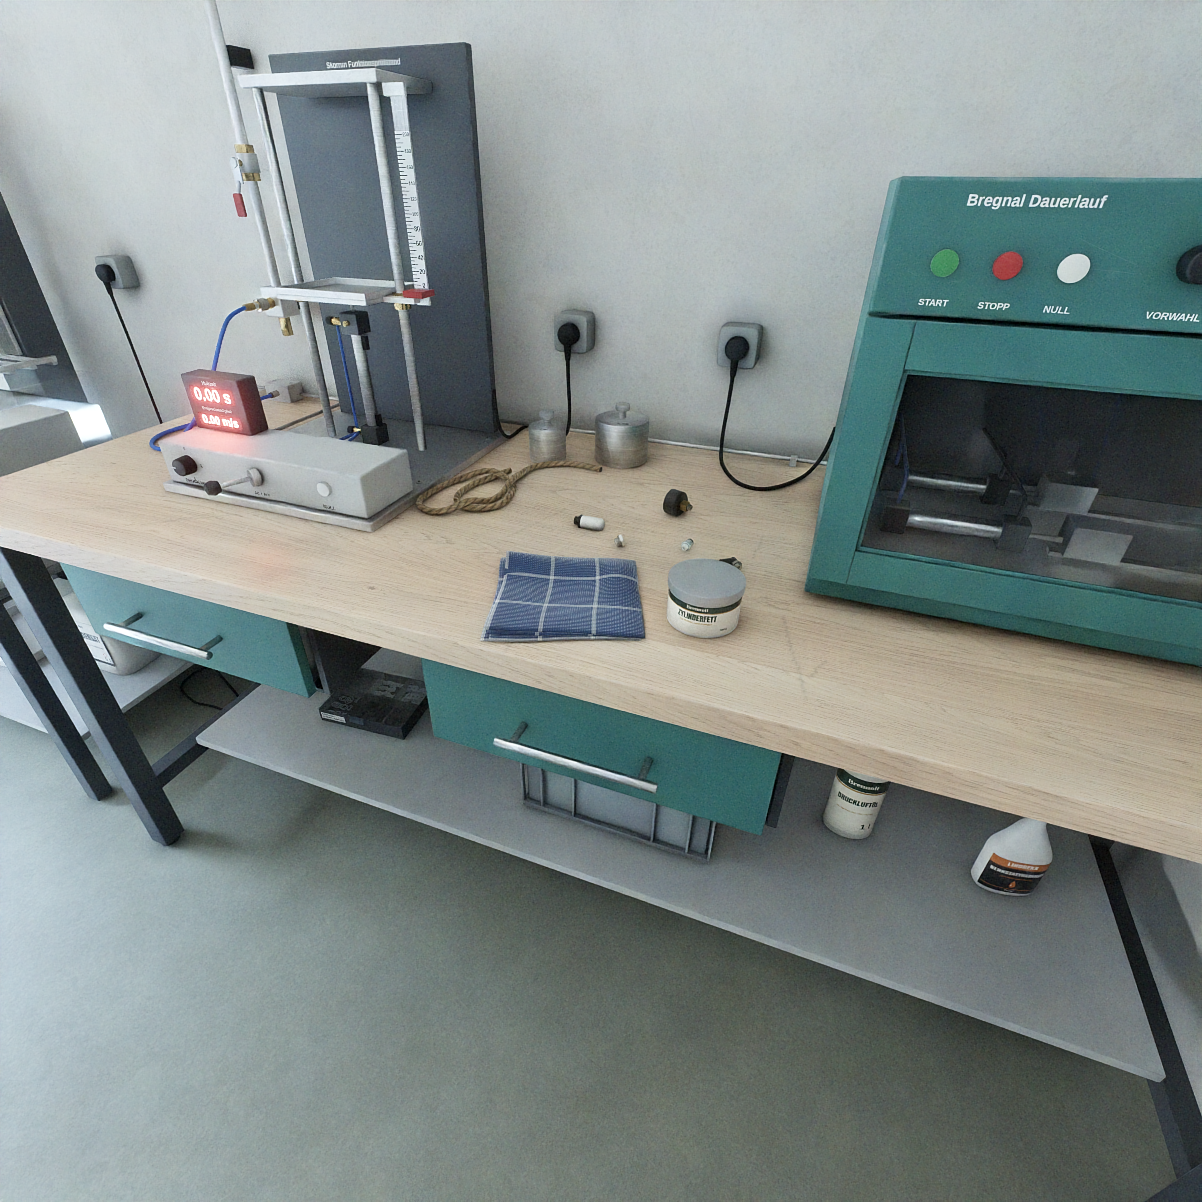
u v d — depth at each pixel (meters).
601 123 1.069
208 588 0.854
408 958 1.317
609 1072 1.151
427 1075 1.145
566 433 1.297
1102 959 1.107
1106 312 0.553
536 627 0.745
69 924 1.371
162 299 1.591
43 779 1.700
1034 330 0.577
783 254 1.072
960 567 0.711
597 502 1.056
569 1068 1.155
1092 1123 1.094
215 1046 1.180
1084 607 0.683
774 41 0.940
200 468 1.035
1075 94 0.859
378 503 0.974
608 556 0.904
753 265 1.096
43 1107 1.101
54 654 1.209
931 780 0.598
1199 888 1.194
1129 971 1.090
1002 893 1.202
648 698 0.673
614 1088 1.130
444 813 1.352
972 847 1.292
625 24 0.991
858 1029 1.213
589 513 1.021
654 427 1.306
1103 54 0.832
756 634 0.750
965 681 0.682
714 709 0.648
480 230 1.101
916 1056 1.176
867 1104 1.114
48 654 1.219
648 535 0.959
